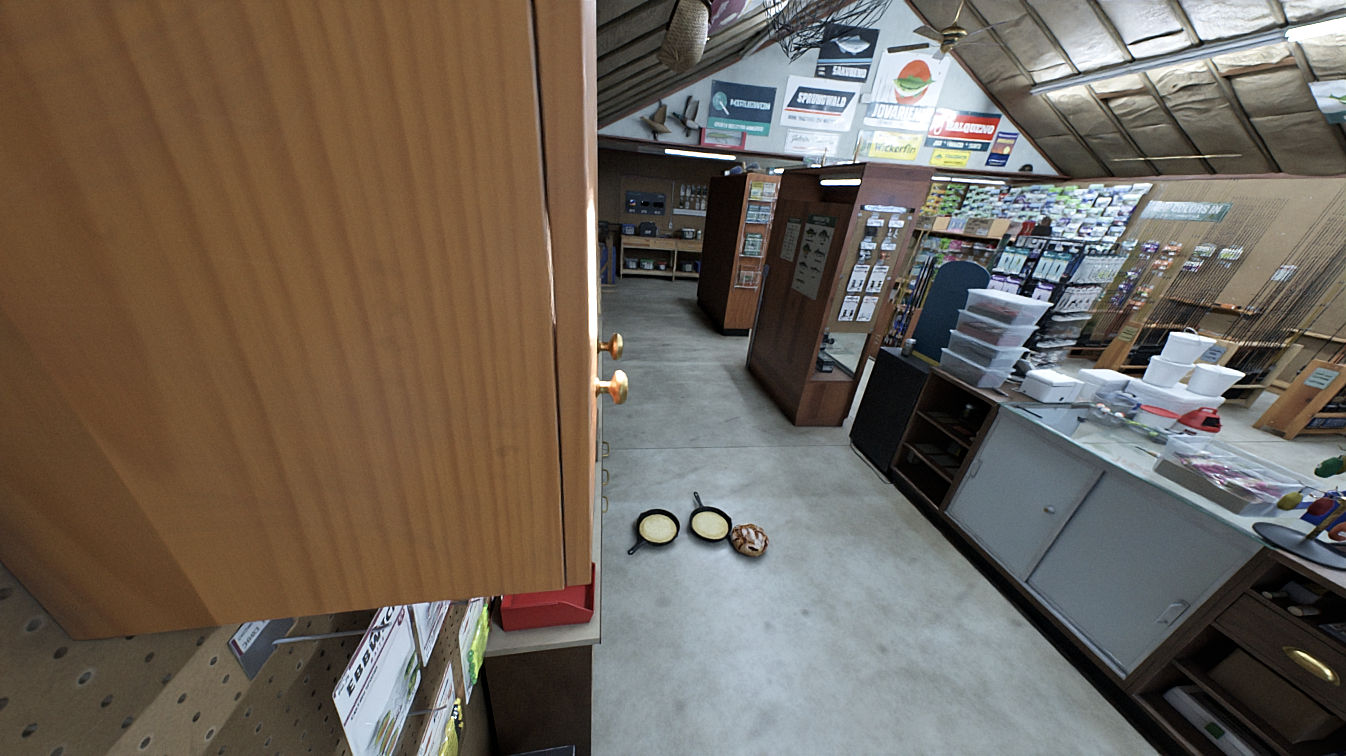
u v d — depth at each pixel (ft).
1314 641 4.170
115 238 0.535
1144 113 18.144
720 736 4.927
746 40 15.896
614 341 1.570
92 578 0.756
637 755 4.711
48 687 0.785
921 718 5.306
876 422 10.081
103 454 0.657
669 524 7.686
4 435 0.625
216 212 0.535
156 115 0.487
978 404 9.031
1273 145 16.459
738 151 20.909
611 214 27.925
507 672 3.633
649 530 7.513
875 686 5.580
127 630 0.819
